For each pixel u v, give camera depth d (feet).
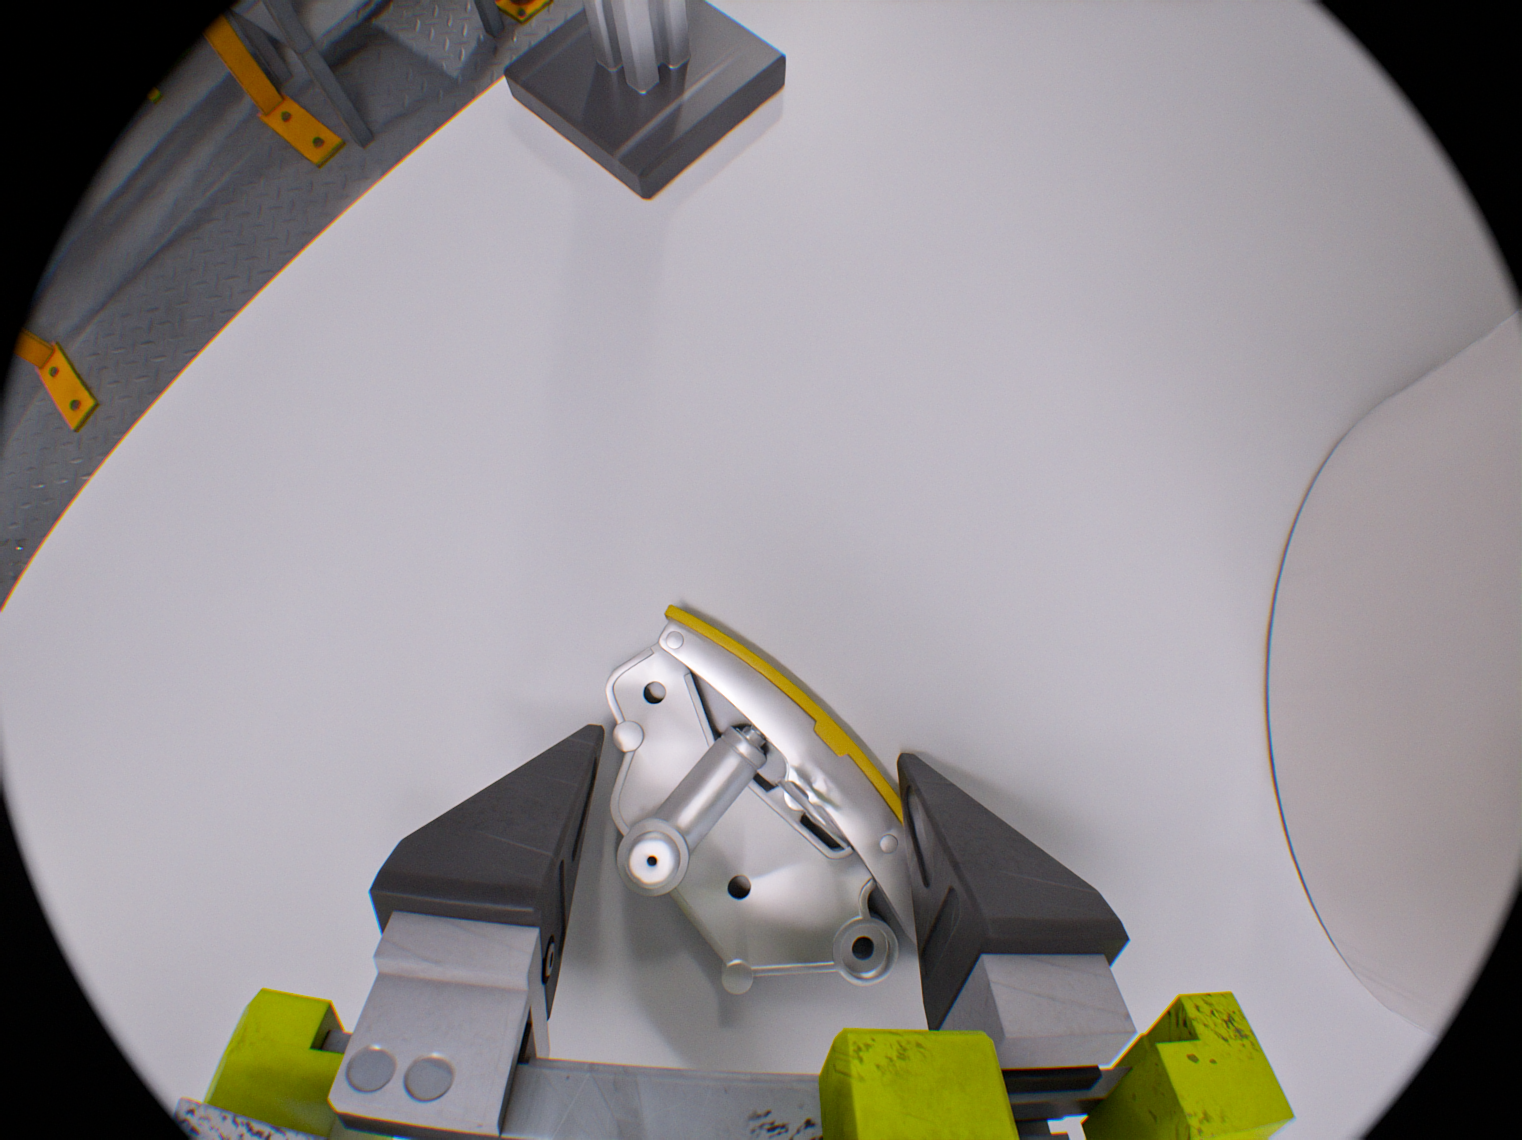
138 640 0.552
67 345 3.032
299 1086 0.283
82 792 0.531
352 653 0.559
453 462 0.585
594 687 0.563
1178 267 0.639
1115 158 0.655
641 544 0.581
